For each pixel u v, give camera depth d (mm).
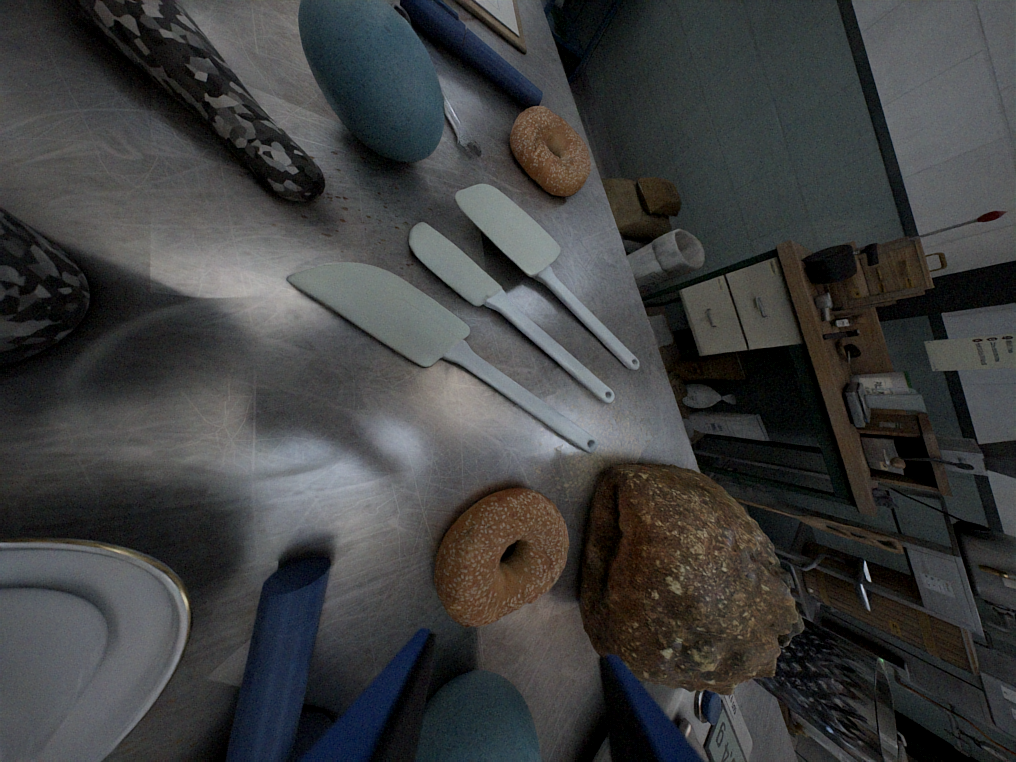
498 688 108
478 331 160
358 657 105
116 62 95
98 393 82
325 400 113
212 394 95
